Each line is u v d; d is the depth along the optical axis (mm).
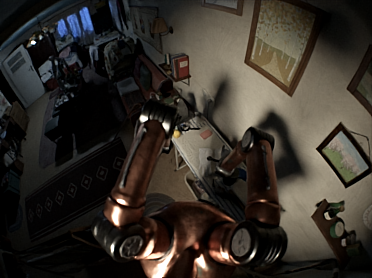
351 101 351
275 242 265
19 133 2264
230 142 1359
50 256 702
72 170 1999
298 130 664
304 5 298
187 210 493
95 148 2225
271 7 424
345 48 275
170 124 373
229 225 392
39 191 1748
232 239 334
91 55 2765
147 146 345
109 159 2114
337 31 264
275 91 690
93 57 2788
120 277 1257
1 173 1584
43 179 1880
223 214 494
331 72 380
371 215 324
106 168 2034
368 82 249
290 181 857
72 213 1636
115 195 302
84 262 1286
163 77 1924
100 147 2231
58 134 2104
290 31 431
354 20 175
